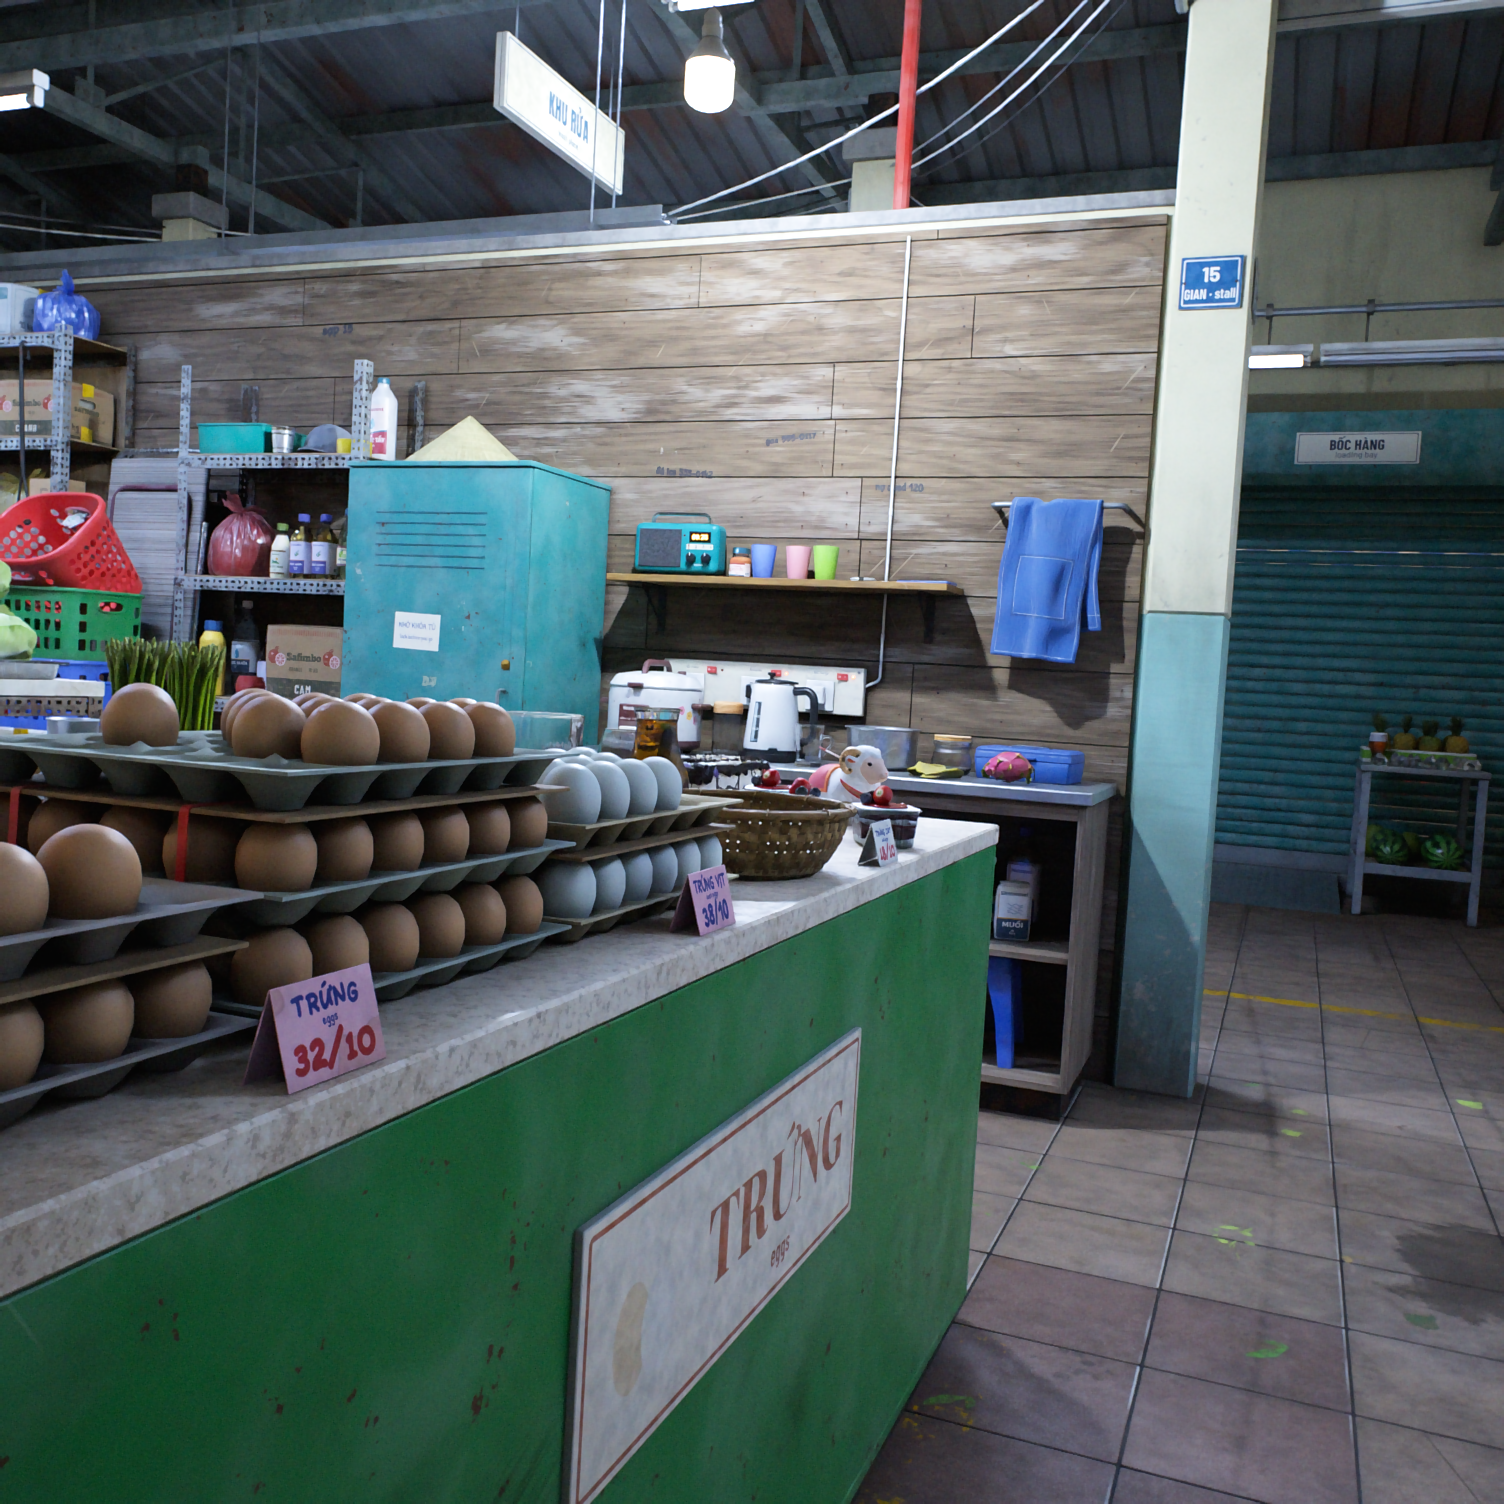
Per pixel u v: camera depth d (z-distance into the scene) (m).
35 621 4.436
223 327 4.681
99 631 4.230
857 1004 1.483
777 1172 1.256
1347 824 7.857
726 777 2.092
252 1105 0.632
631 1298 0.980
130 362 4.798
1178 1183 2.949
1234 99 3.461
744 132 8.323
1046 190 8.284
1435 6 3.480
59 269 4.940
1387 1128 3.428
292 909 0.727
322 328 4.533
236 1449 0.616
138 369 4.821
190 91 8.751
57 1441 0.523
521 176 9.138
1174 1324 2.286
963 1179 2.081
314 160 9.318
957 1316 2.268
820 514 3.925
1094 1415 1.982
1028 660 3.721
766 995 1.215
